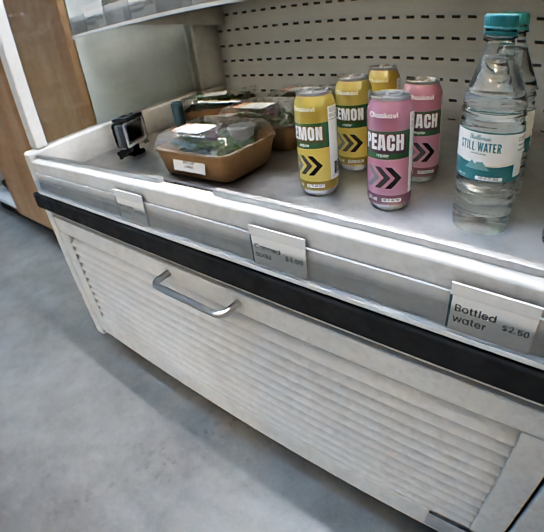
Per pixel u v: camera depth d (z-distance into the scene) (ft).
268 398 2.018
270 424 2.147
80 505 2.225
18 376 3.220
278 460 2.378
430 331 1.124
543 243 1.262
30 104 2.356
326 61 2.894
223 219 1.502
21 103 2.314
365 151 1.892
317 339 1.510
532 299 0.900
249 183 1.980
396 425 1.494
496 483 1.281
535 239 1.288
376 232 1.153
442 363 1.131
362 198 1.695
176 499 2.227
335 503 2.103
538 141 2.082
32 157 2.469
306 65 3.014
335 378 1.577
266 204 1.379
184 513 2.149
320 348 1.586
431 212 1.527
